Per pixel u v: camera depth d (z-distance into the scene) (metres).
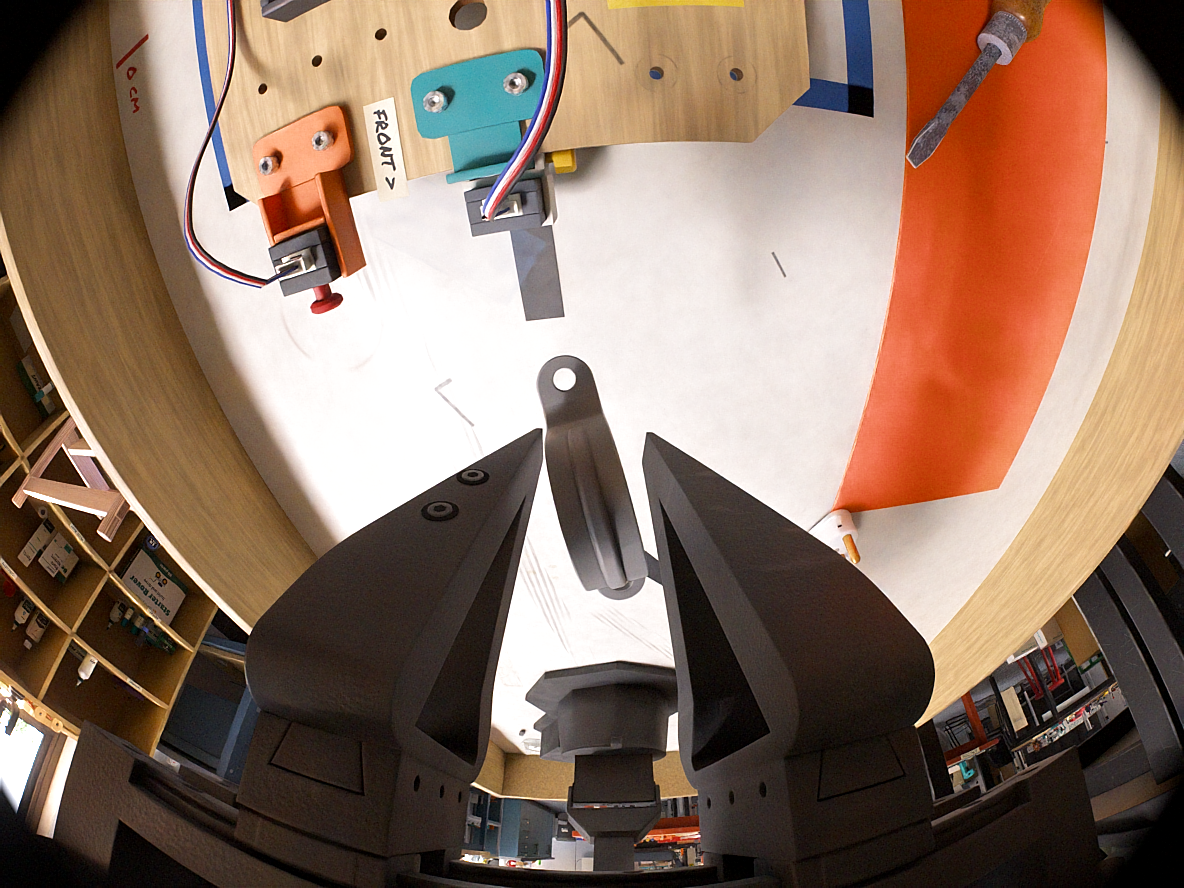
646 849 2.444
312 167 0.105
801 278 0.185
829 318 0.196
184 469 0.197
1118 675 0.192
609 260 0.184
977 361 0.200
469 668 0.070
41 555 0.621
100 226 0.115
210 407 0.222
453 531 0.060
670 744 0.670
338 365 0.216
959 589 0.371
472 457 0.256
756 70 0.091
